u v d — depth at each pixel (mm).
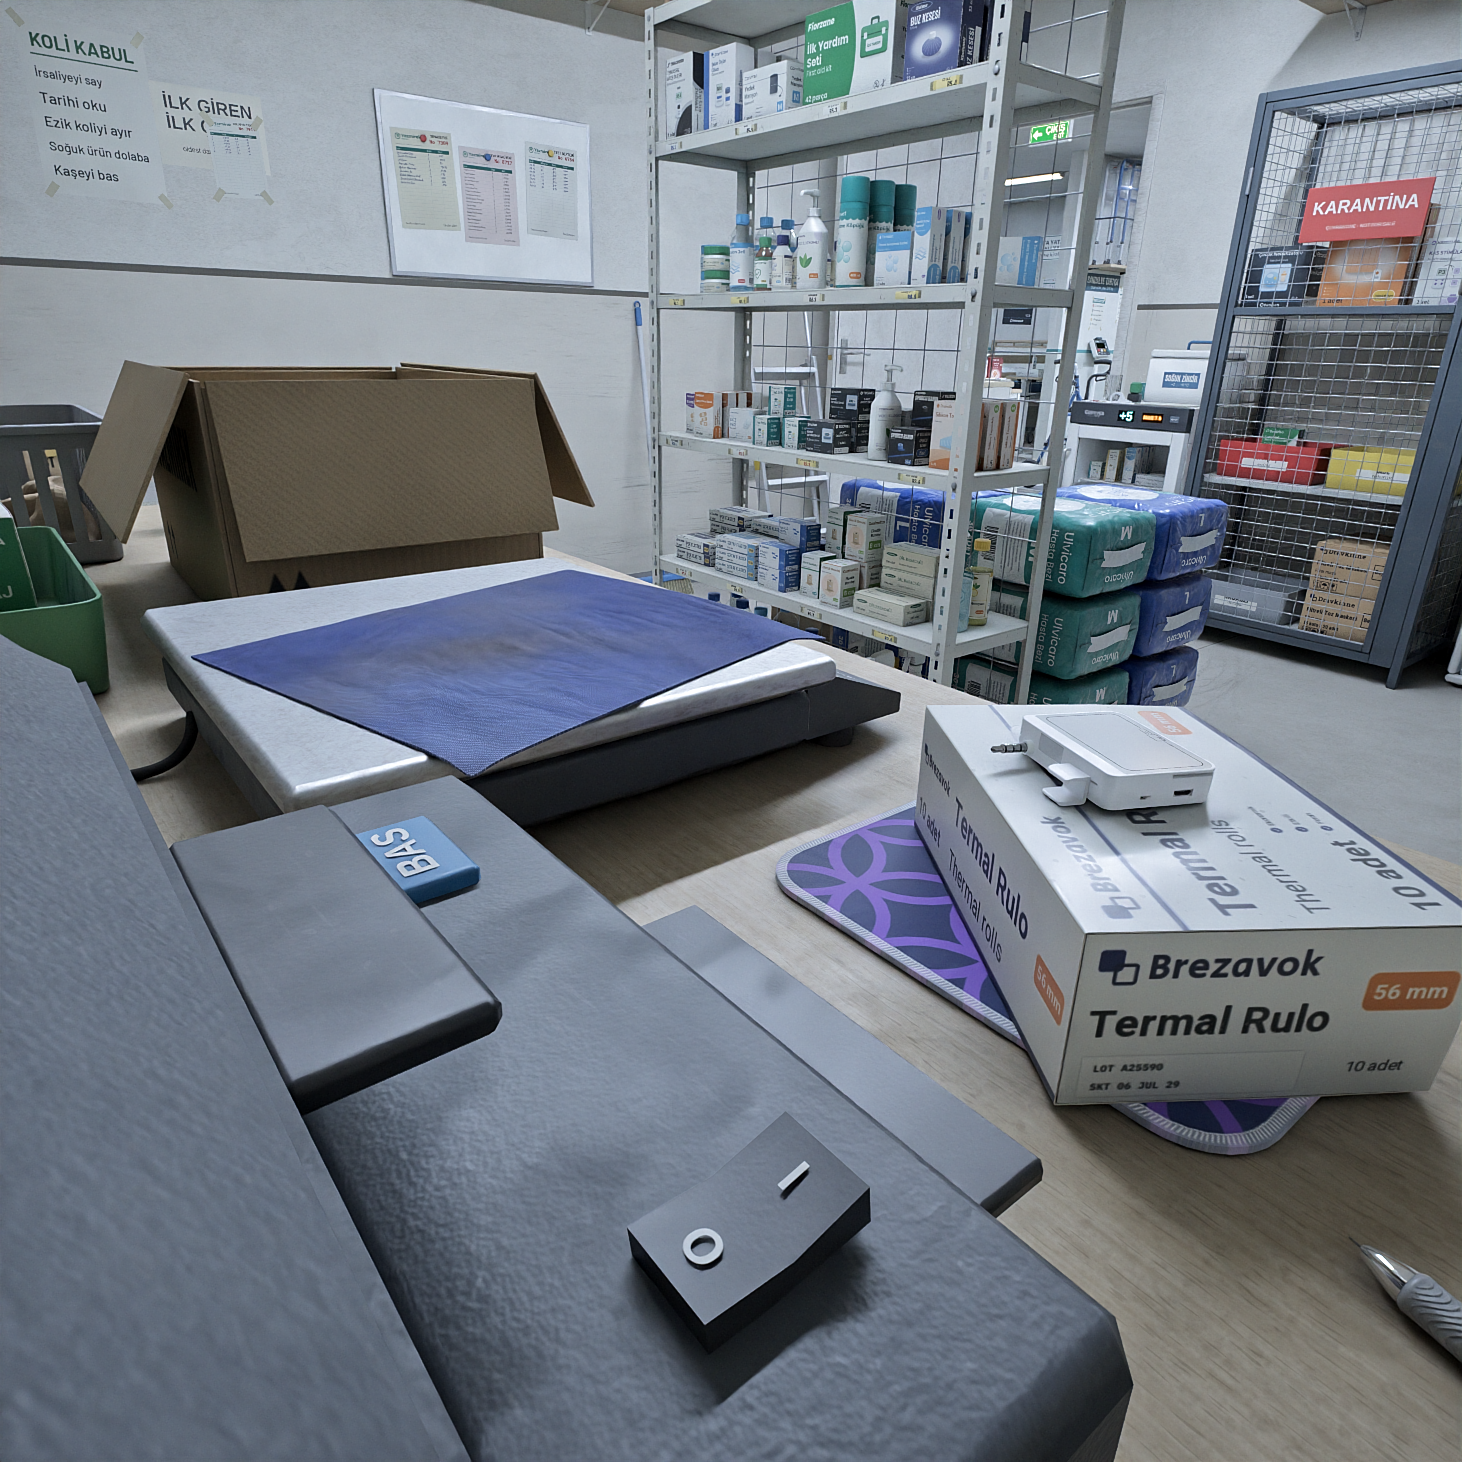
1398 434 3512
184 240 2910
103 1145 66
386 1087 146
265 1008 117
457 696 419
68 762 137
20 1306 51
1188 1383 210
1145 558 2261
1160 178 3965
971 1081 295
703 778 496
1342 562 3351
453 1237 122
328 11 2962
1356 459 3276
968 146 4502
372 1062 110
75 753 142
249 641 494
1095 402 3852
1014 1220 248
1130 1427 201
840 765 514
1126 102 4005
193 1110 76
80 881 103
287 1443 52
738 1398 104
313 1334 61
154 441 631
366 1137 137
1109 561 2161
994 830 331
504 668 454
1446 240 2954
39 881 98
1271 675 3383
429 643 489
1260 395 3816
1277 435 3626
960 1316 113
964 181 4553
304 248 3114
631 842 431
